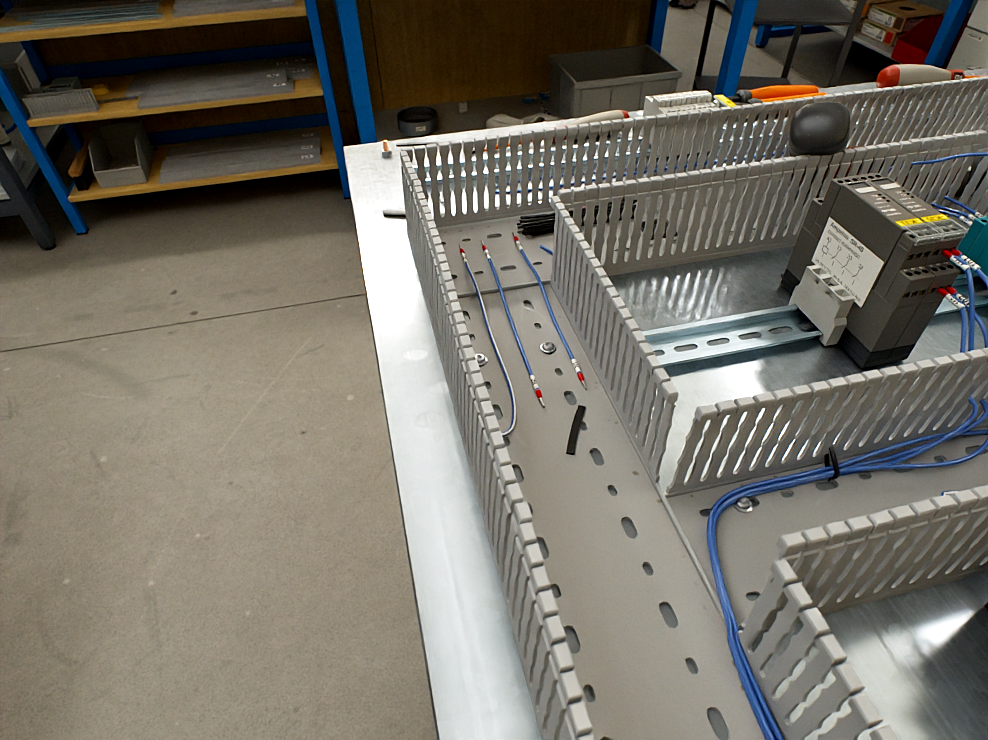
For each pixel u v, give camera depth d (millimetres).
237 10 1903
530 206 570
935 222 377
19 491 1440
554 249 470
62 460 1501
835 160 484
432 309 440
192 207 2340
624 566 325
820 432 344
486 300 486
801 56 3341
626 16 2504
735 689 282
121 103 2032
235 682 1132
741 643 289
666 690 282
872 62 3257
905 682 284
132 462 1493
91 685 1133
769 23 2209
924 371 317
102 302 1938
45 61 2156
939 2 3134
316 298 1931
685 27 3726
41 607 1240
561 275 464
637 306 480
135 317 1883
